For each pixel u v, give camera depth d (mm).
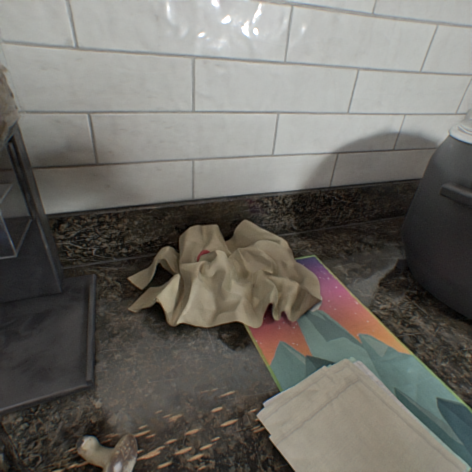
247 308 409
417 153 689
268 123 521
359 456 277
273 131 532
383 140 633
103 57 391
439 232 432
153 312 435
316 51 486
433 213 443
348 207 680
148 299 436
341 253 602
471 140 394
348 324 434
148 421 304
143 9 380
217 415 314
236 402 327
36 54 366
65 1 353
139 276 493
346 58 510
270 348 391
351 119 577
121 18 377
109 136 442
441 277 437
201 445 288
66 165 442
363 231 689
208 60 437
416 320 451
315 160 597
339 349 395
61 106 402
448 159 426
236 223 591
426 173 482
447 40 563
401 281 533
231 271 426
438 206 433
